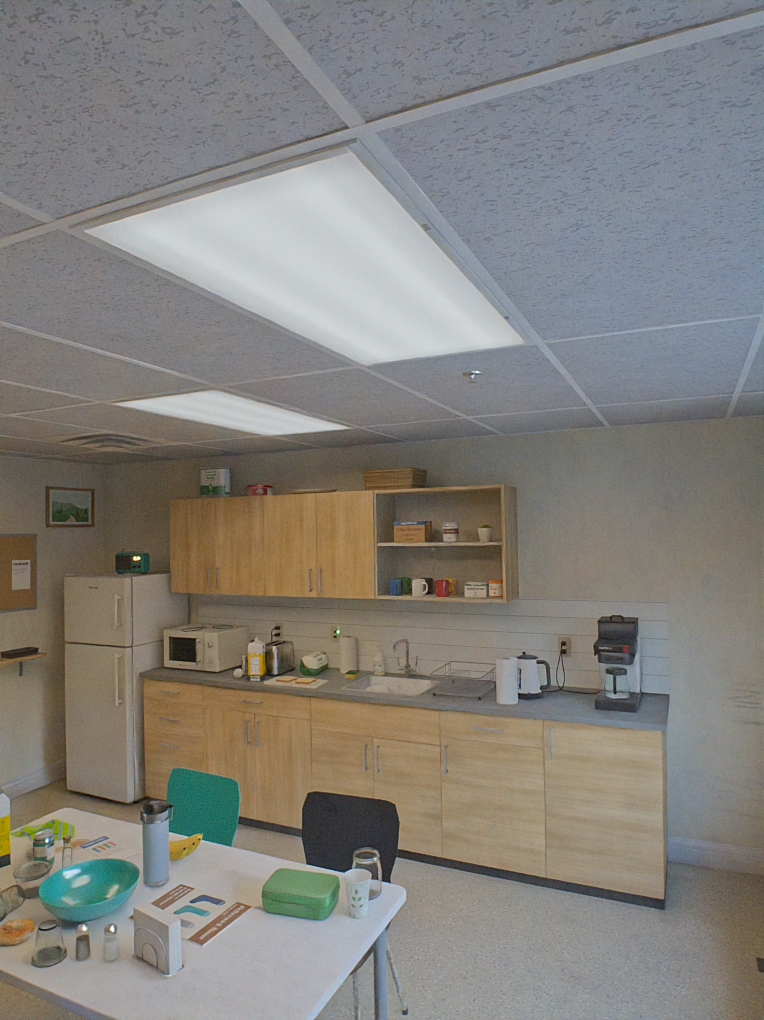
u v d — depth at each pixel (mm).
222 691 4179
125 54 766
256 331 1873
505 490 3775
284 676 4169
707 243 1323
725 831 3494
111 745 4480
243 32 737
